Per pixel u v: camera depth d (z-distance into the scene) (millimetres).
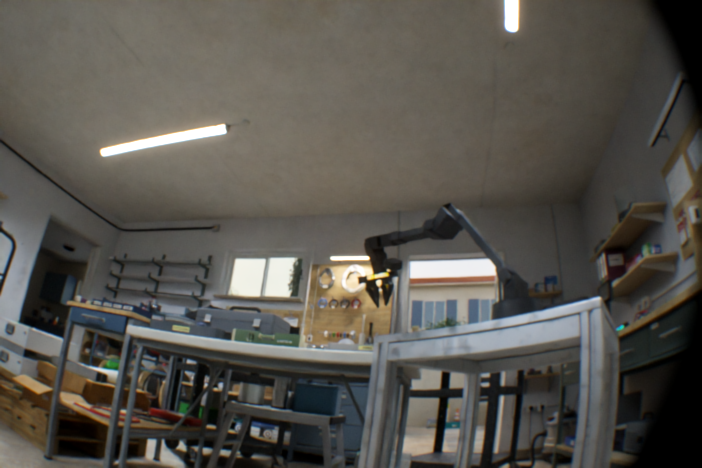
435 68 2286
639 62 1587
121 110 3151
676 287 1336
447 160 3141
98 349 4486
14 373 1826
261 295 4327
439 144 2974
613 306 2312
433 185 3522
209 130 3202
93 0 2074
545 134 2551
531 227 3406
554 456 1822
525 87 2207
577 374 1798
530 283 3177
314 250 4239
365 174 3552
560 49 1824
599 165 2647
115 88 2891
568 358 739
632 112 1860
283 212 4493
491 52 2042
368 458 656
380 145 3132
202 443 1573
